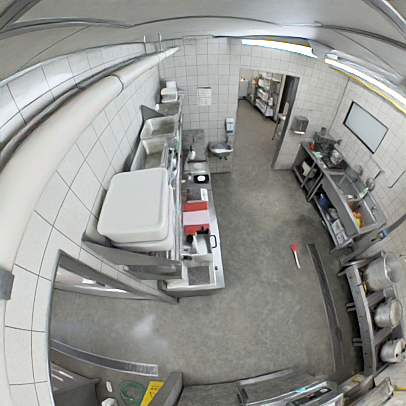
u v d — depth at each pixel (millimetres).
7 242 58
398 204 1322
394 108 1068
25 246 246
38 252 286
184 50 1570
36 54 129
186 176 2248
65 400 528
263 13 191
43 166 98
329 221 2482
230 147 2752
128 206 583
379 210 1672
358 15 51
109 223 540
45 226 326
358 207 2022
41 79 241
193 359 1556
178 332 1778
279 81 4002
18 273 206
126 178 673
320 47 421
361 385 568
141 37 627
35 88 231
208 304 2006
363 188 1976
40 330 208
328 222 2471
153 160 981
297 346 1544
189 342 1698
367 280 1459
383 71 293
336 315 1700
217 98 2184
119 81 233
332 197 2212
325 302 1866
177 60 1673
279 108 4459
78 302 1902
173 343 1685
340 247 2178
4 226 58
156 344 1664
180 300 2042
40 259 288
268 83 4451
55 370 937
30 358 131
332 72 1679
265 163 3643
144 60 383
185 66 1755
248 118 5065
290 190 3150
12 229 65
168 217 684
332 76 1736
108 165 722
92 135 572
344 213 1957
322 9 84
